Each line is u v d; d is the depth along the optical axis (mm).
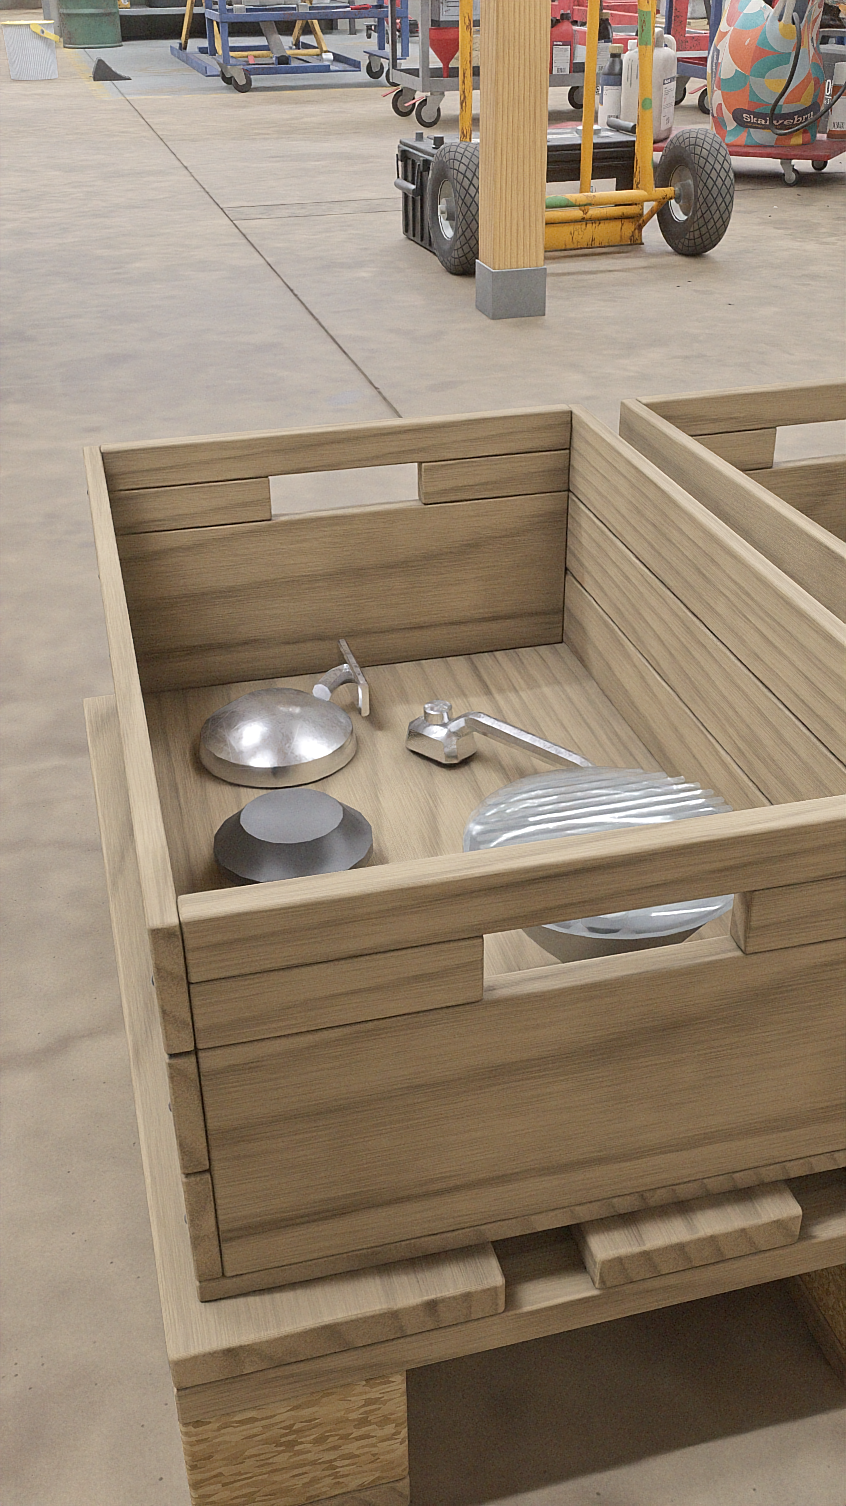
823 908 580
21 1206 838
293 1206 589
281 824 816
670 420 1057
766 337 2561
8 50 7125
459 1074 576
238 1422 612
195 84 6842
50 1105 909
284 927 519
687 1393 726
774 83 3845
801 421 1088
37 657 1470
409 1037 560
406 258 3208
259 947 520
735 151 3979
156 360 2476
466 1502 677
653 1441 703
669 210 3202
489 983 570
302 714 961
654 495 904
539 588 1097
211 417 2184
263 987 530
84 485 1924
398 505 1041
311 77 7085
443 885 527
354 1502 661
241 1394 604
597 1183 628
